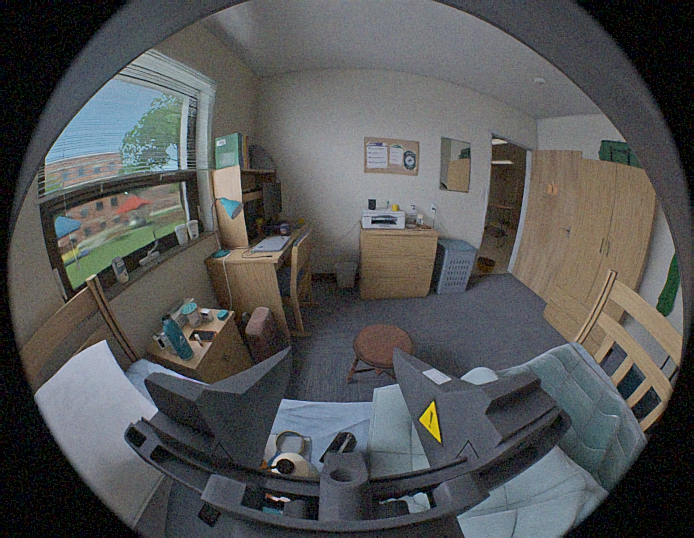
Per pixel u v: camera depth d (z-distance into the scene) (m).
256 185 1.806
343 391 1.088
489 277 2.486
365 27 0.758
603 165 0.538
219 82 0.804
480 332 1.500
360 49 1.084
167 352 0.577
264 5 0.380
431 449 0.057
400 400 0.405
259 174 1.819
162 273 0.742
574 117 0.824
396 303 2.004
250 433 0.053
